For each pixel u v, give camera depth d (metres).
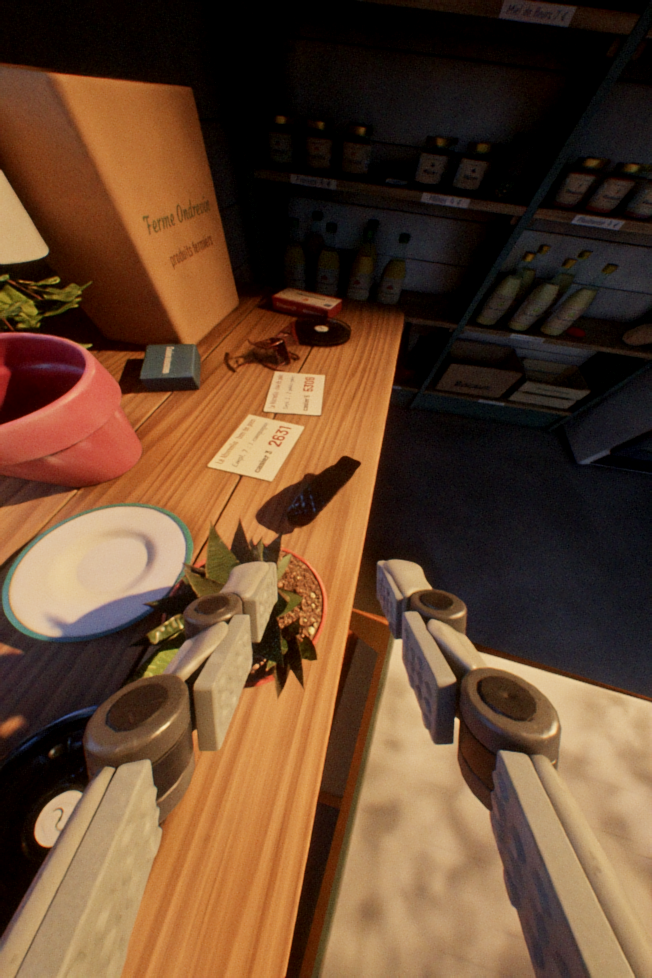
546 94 0.760
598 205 0.768
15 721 0.170
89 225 0.275
